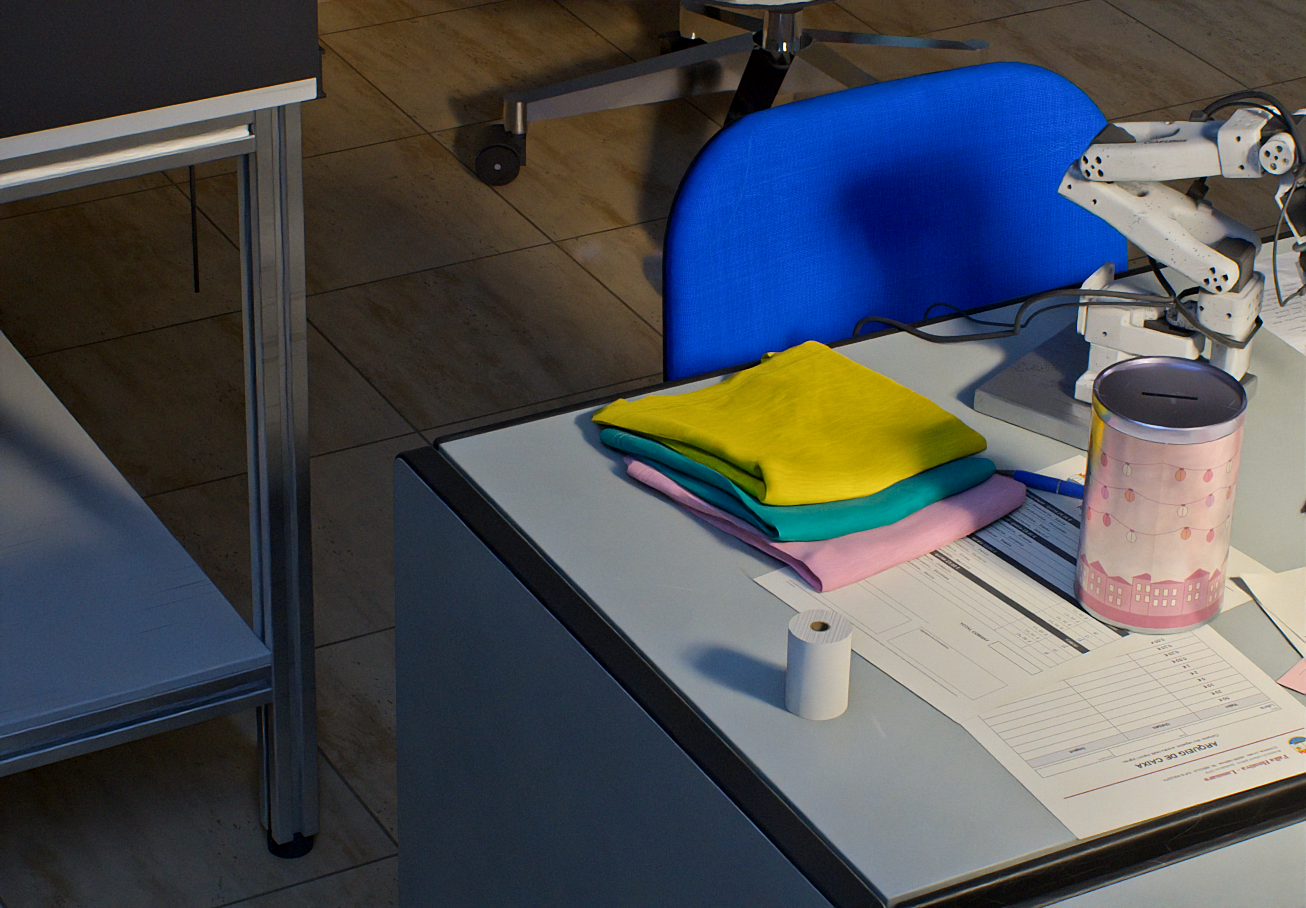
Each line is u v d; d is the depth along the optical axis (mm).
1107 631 2382
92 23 2877
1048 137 2931
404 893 2754
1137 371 2376
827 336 2890
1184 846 2213
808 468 2482
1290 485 2558
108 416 4114
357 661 3686
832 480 2478
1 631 3287
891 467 2503
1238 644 2374
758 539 2457
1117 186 2558
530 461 2560
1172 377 2370
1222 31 5168
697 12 4845
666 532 2480
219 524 3914
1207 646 2371
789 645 2274
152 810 3452
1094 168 2534
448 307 4368
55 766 3511
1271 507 2530
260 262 3075
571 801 2429
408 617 2619
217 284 4405
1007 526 2497
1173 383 2363
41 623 3300
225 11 2931
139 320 4319
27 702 3188
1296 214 2478
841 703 2287
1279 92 4987
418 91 4916
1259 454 2595
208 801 3467
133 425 4097
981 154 2912
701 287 2800
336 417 4125
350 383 4196
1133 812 2205
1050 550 2470
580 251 4508
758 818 2191
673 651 2350
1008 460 2578
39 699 3192
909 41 4740
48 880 3351
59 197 4603
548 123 4837
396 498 2588
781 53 4563
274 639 3263
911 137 2881
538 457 2565
